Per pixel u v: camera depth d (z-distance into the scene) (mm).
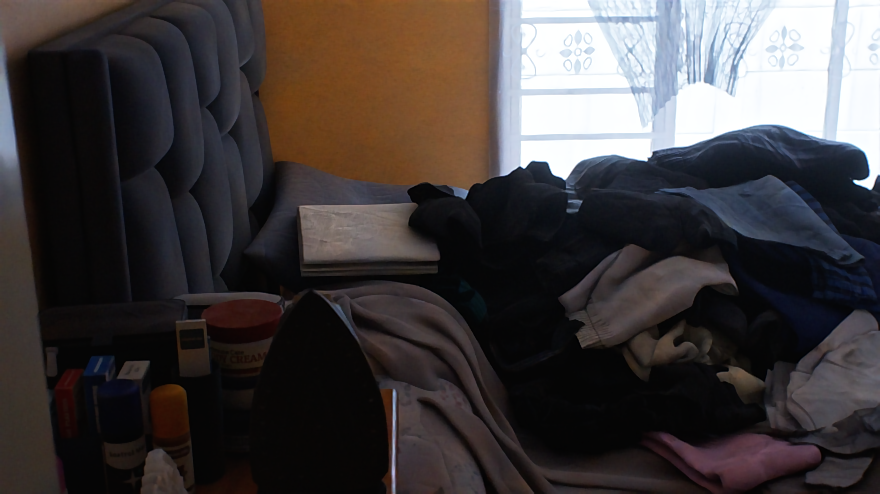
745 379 2099
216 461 1307
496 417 1992
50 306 1545
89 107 1439
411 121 2971
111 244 1494
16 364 490
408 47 2913
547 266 2256
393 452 1379
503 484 1809
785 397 2120
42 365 525
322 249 2209
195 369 1280
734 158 2442
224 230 2089
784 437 2106
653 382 2077
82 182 1469
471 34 2908
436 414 1822
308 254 2194
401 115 2966
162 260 1597
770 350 2157
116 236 1493
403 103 2956
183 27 1924
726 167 2435
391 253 2212
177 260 1680
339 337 1139
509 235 2267
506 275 2293
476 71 2937
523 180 2287
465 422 1820
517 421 2049
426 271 2226
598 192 2259
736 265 2228
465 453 1794
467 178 3022
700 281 2100
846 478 1808
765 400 2138
